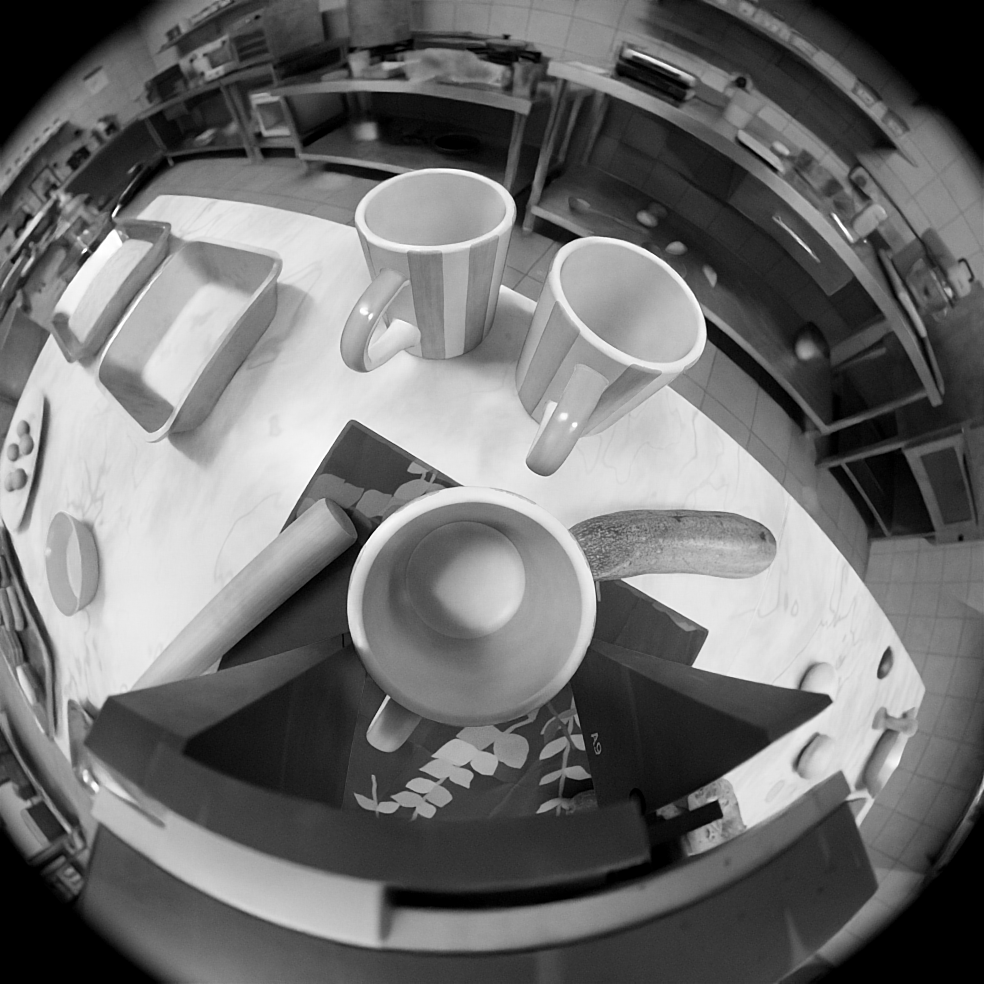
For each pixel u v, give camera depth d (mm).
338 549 172
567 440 133
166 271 167
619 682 75
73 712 112
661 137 846
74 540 161
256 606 157
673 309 144
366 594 102
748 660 208
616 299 170
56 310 158
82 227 205
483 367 222
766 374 1283
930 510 658
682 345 141
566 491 214
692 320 132
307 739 55
